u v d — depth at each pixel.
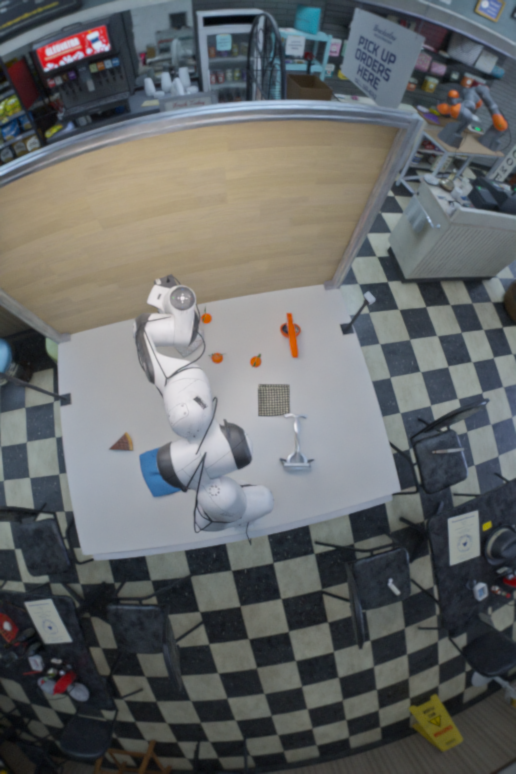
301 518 1.210
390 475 1.266
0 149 1.608
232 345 1.375
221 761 1.424
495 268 2.393
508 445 2.234
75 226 0.751
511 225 1.694
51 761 0.903
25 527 1.503
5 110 1.267
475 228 1.767
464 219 1.651
